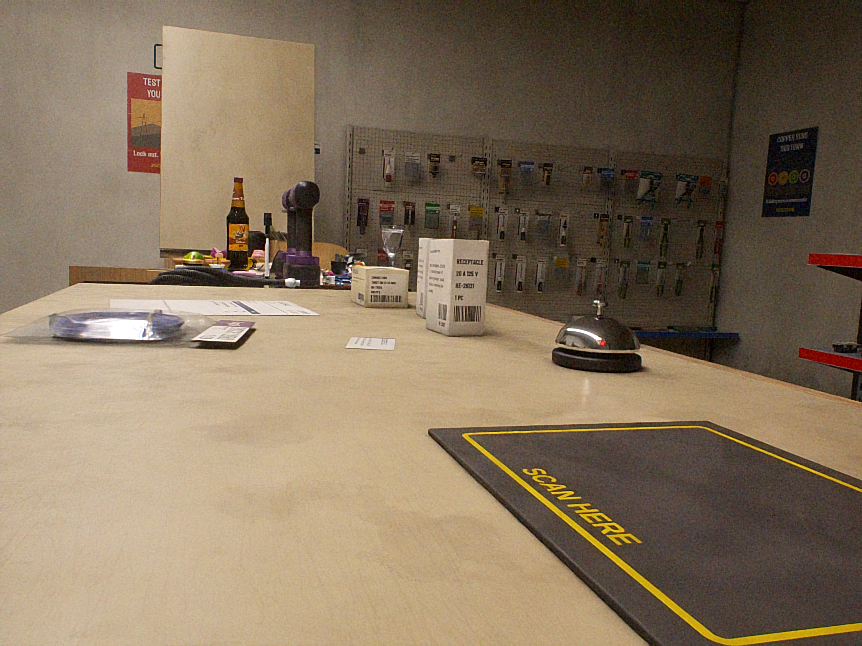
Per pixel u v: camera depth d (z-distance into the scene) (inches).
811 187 195.95
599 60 211.04
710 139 224.71
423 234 199.86
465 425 18.34
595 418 19.78
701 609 9.19
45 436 15.75
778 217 207.05
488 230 205.17
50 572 9.68
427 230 200.05
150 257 182.39
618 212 216.29
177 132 145.26
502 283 203.58
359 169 192.74
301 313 41.89
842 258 89.99
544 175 203.33
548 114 208.47
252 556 10.40
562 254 212.65
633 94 215.43
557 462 15.06
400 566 10.30
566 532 11.41
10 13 167.94
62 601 8.96
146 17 175.94
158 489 12.88
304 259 64.44
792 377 201.23
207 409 18.72
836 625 8.98
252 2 182.34
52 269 176.43
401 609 9.11
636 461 15.41
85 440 15.58
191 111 146.28
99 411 18.04
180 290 53.91
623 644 8.57
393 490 13.37
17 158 171.63
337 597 9.34
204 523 11.48
